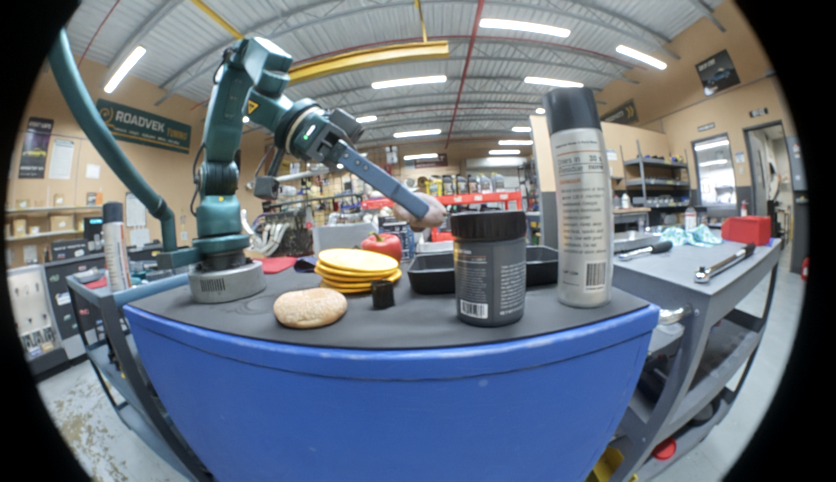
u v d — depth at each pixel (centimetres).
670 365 34.8
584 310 20.0
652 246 39.3
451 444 18.7
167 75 248.1
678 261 29.9
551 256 37.0
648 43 185.1
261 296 34.5
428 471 19.3
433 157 1013.9
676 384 17.0
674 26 132.5
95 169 156.4
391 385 18.6
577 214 20.5
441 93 499.8
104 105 143.5
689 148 230.9
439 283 31.5
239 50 24.9
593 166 18.9
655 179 260.8
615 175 310.9
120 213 30.5
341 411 19.4
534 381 17.5
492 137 985.9
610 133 305.7
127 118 205.2
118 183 211.6
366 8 224.1
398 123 800.9
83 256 81.4
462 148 1001.3
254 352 19.5
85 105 6.0
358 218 265.9
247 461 22.6
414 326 23.0
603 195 18.9
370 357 18.5
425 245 62.1
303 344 19.9
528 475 18.5
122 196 223.1
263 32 260.6
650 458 24.8
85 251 84.4
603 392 17.0
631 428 23.6
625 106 390.6
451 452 18.8
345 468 20.3
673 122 255.7
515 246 20.1
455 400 18.3
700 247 33.3
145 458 29.1
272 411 20.3
